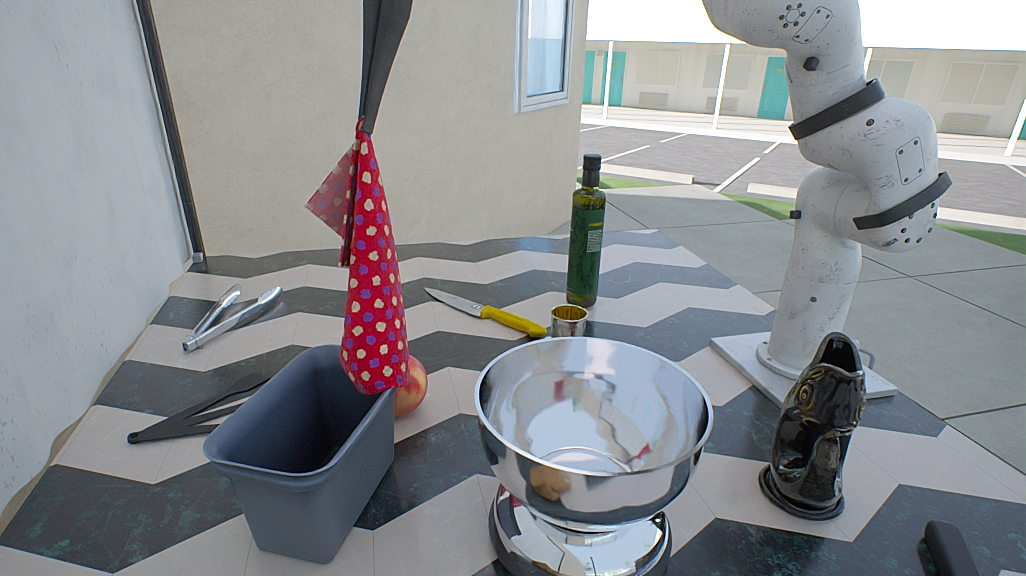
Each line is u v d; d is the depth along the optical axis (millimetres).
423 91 2594
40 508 630
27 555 574
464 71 2827
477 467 702
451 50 2701
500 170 3346
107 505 636
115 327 913
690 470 481
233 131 1837
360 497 614
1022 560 590
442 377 882
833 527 626
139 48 1113
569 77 3777
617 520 471
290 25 1928
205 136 1760
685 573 569
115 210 948
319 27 2030
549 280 1234
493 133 3188
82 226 836
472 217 3198
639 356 619
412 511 636
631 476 445
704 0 734
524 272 1273
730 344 964
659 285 1220
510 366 613
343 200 628
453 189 2976
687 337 1013
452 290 1178
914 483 690
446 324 1041
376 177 596
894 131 641
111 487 660
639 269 1301
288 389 630
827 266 805
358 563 573
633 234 1527
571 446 635
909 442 760
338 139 2224
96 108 912
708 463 716
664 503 478
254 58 1842
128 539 594
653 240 1486
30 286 693
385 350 611
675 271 1294
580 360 646
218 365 902
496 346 972
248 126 1878
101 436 742
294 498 521
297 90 2011
